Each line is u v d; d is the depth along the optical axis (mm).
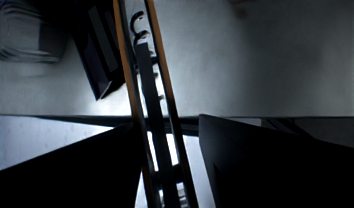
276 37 256
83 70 311
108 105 309
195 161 423
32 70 330
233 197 51
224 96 276
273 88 263
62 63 317
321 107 254
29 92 336
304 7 245
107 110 310
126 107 304
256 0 255
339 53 242
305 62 252
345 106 247
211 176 62
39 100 333
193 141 419
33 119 491
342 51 241
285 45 255
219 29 268
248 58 265
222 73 273
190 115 287
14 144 514
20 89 339
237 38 265
